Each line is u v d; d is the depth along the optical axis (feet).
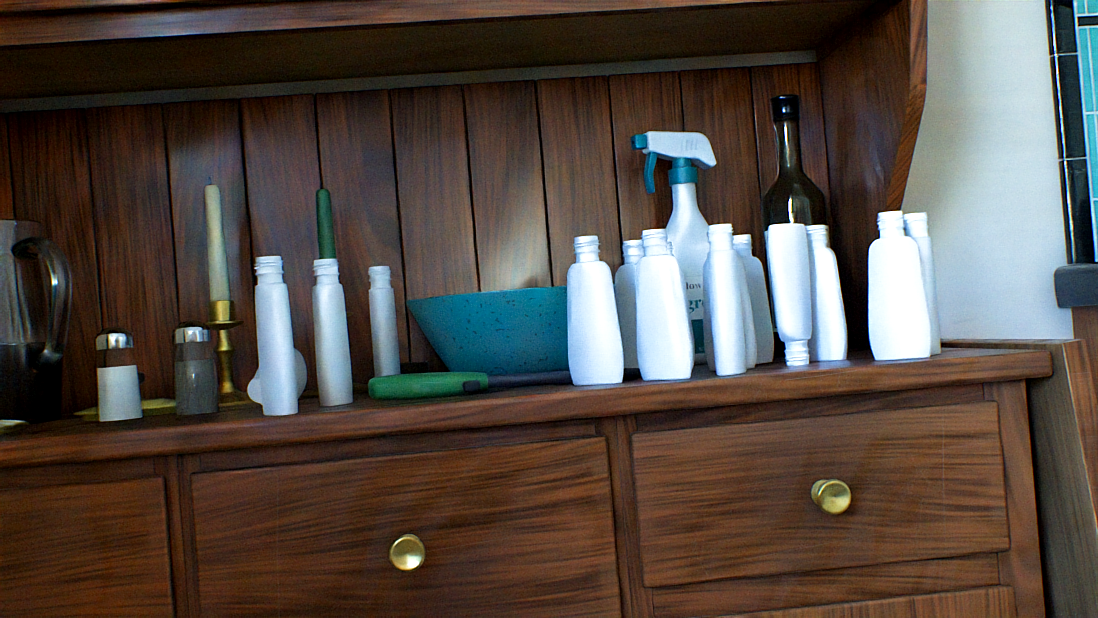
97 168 4.500
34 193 4.478
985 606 3.365
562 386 3.518
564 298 3.808
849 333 4.667
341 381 3.483
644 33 4.289
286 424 3.149
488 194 4.632
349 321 4.576
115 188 4.505
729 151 4.721
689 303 4.303
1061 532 3.498
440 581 3.229
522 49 4.381
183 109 4.533
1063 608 3.574
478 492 3.242
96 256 4.501
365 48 4.175
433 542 3.229
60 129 4.491
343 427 3.162
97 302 4.492
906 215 3.623
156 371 4.508
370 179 4.592
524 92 4.651
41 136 4.484
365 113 4.595
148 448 3.116
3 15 3.540
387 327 4.001
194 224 4.529
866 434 3.343
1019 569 3.412
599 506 3.271
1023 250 4.879
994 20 4.884
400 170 4.603
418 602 3.223
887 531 3.343
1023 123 4.888
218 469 3.215
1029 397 3.539
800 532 3.321
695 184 4.707
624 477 3.314
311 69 4.423
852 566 3.343
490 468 3.246
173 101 4.581
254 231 4.549
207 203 4.201
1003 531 3.374
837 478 3.333
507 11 3.702
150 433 3.118
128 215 4.508
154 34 3.604
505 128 4.642
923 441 3.357
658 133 4.348
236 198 4.545
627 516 3.313
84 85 4.382
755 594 3.342
